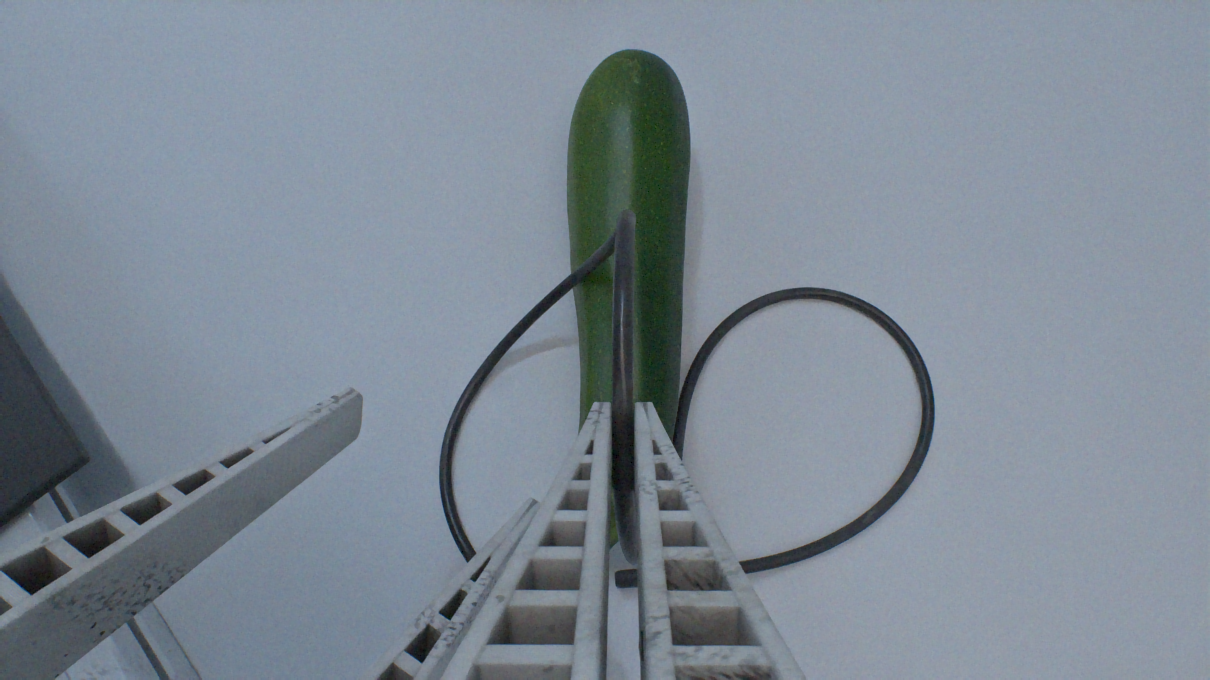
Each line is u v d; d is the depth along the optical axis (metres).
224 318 0.333
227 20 0.398
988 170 0.348
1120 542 0.285
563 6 0.394
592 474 0.135
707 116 0.365
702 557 0.108
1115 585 0.280
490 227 0.346
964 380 0.311
